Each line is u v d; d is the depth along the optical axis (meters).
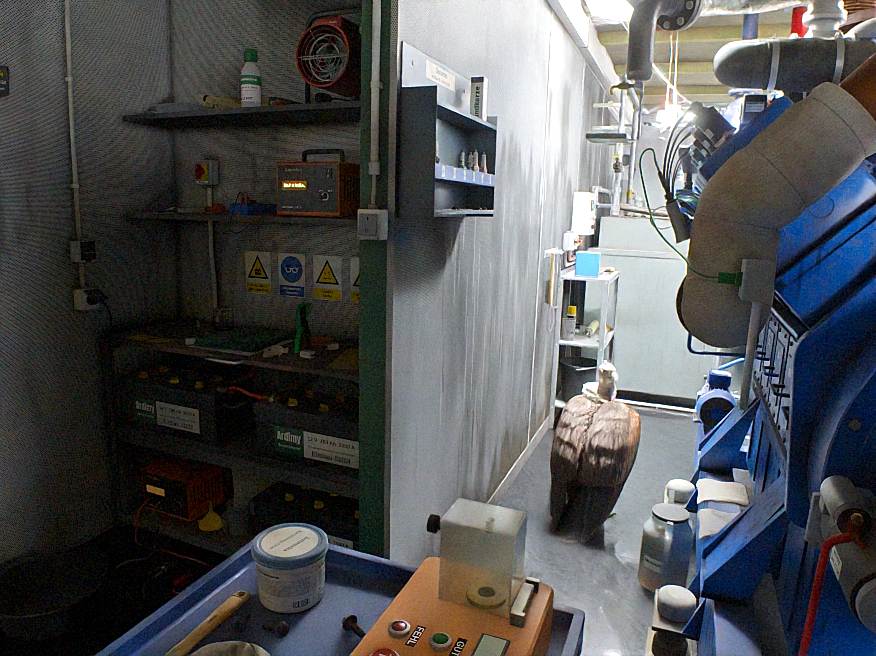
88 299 2.208
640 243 4.218
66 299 2.193
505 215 2.459
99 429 2.381
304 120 2.272
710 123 1.398
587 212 3.841
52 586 2.060
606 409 2.615
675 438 3.686
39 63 1.991
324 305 2.425
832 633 1.387
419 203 1.522
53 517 2.217
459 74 1.844
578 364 3.962
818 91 1.044
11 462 2.047
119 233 2.381
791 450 1.316
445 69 1.727
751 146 1.106
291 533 0.733
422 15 1.562
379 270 1.574
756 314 1.062
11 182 1.954
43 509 2.176
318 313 2.442
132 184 2.413
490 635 0.558
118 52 2.276
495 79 2.171
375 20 1.435
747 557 1.437
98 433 2.378
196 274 2.654
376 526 1.718
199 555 2.312
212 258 2.585
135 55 2.350
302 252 2.422
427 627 0.571
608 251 4.253
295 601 0.689
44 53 2.003
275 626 0.648
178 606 0.672
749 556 1.434
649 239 4.190
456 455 2.183
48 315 2.132
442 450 2.040
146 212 2.495
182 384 2.318
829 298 1.271
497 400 2.628
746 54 2.044
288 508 2.146
